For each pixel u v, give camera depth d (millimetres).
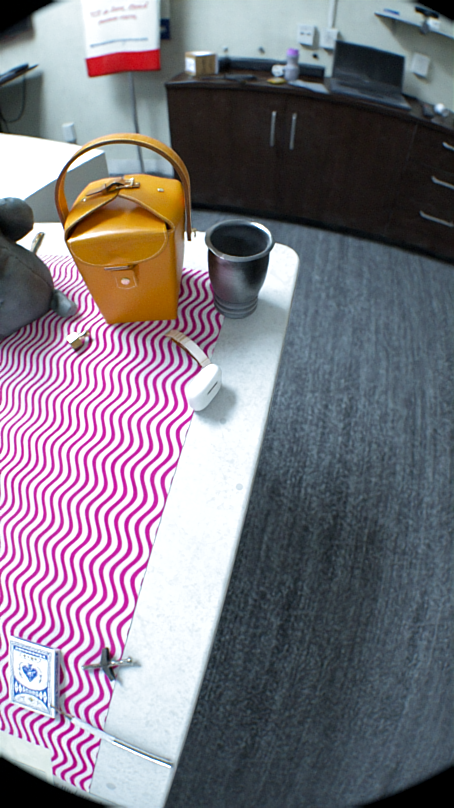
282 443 1249
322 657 911
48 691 286
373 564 1051
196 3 1073
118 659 329
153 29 1115
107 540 397
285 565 1057
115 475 435
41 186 726
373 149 1310
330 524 1118
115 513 413
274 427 1277
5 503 410
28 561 377
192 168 1611
